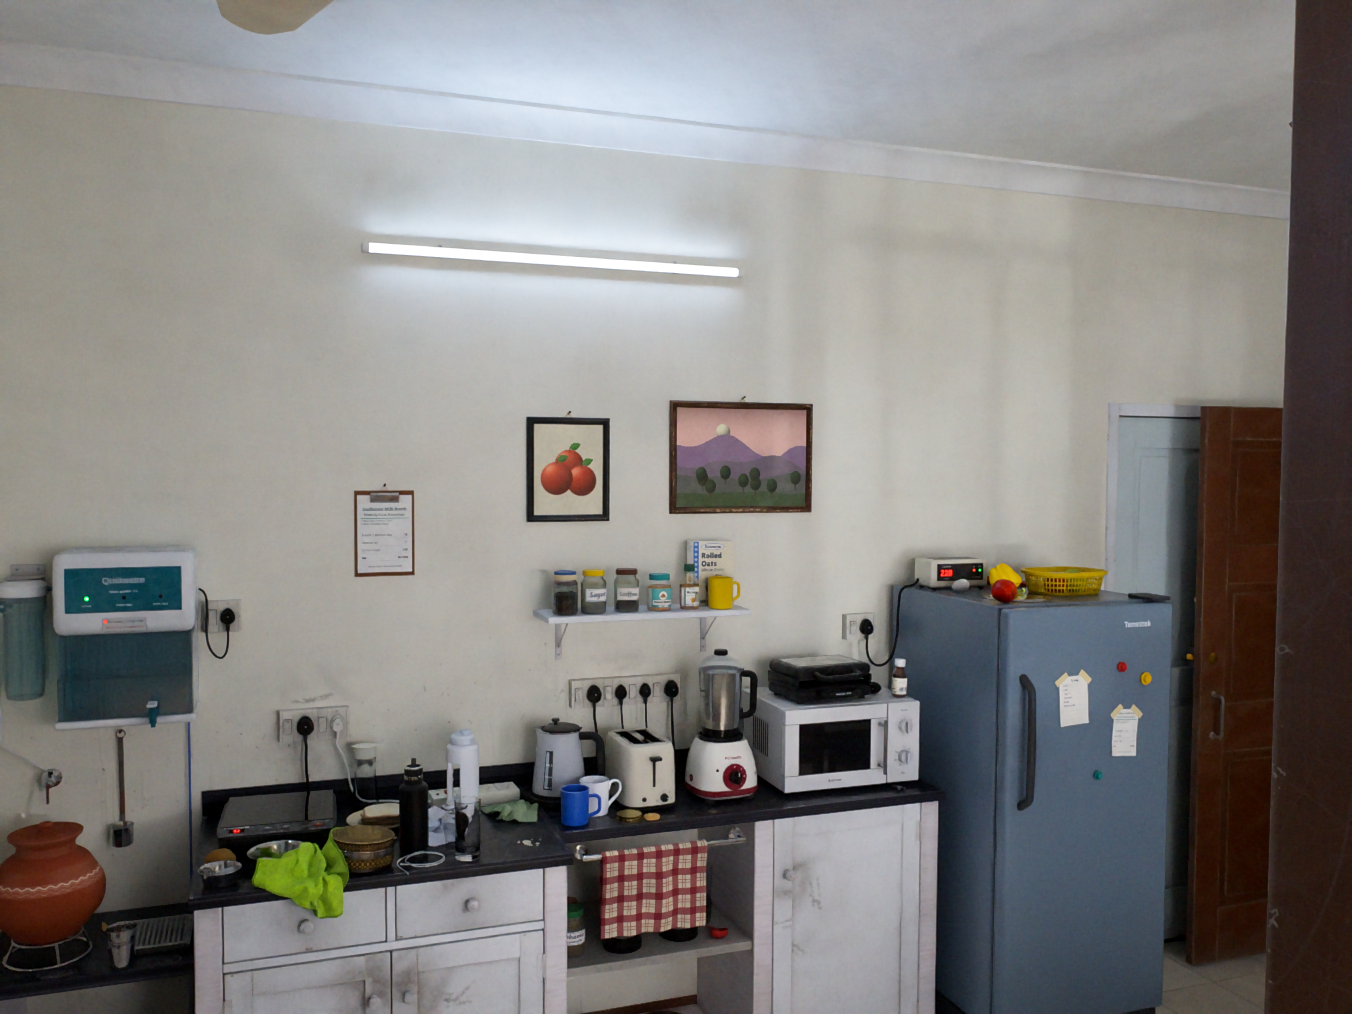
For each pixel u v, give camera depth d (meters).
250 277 3.121
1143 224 4.167
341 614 3.246
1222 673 4.110
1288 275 0.462
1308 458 0.454
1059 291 4.052
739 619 3.679
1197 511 4.341
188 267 3.066
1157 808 3.434
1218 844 4.141
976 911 3.382
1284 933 0.467
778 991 3.283
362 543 3.251
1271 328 4.404
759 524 3.688
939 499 3.920
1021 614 3.228
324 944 2.678
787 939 3.285
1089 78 3.052
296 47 2.855
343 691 3.258
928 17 2.640
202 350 3.087
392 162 3.237
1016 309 3.993
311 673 3.226
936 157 3.780
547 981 2.870
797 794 3.370
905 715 3.455
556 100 3.263
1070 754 3.311
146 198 3.022
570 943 3.125
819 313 3.727
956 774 3.472
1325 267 0.445
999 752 3.267
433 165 3.277
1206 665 4.085
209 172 3.073
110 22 2.698
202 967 2.584
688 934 3.249
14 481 2.947
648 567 3.562
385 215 3.236
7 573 2.951
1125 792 3.389
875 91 3.168
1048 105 3.284
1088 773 3.337
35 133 2.926
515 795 3.273
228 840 2.780
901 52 2.866
